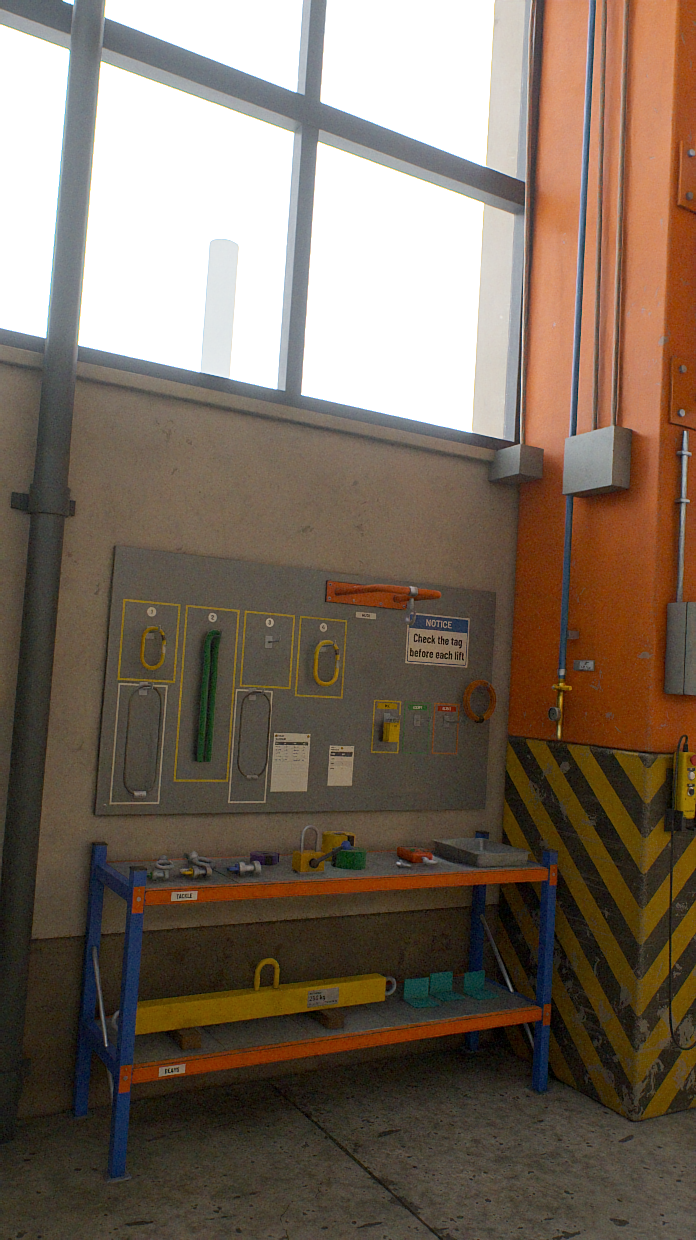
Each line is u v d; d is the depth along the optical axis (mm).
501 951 3950
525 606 4002
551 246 4053
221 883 2953
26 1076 3059
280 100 3582
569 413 3868
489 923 3975
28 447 3113
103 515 3228
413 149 3872
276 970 3177
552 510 3907
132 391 3288
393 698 3752
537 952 3765
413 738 3793
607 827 3502
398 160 3849
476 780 3939
